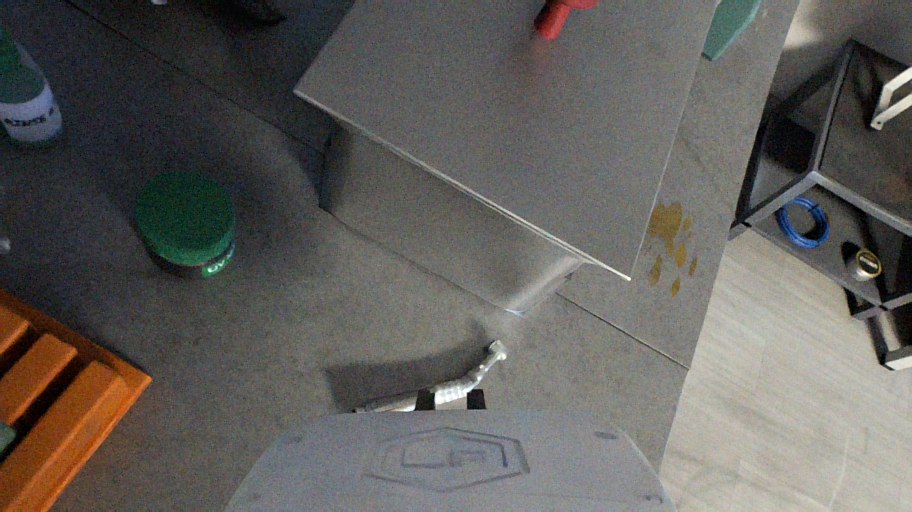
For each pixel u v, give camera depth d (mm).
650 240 414
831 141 1421
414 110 266
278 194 345
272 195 343
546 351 363
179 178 294
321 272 337
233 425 298
